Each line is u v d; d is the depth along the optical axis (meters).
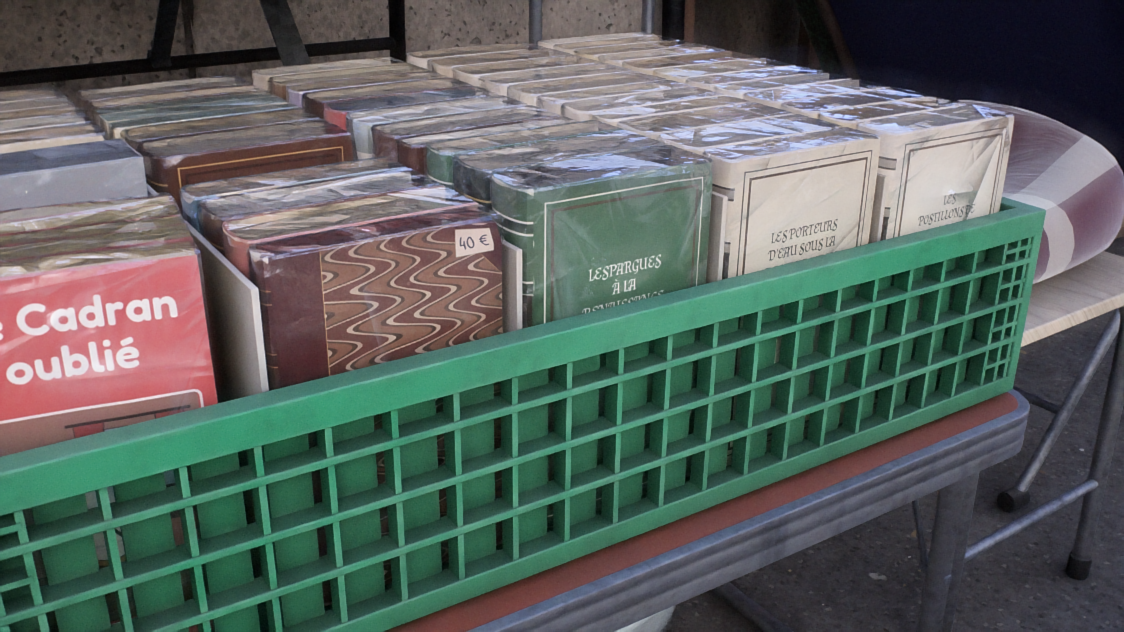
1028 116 0.926
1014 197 0.835
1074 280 0.860
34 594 0.375
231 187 0.493
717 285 0.520
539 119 0.604
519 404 0.468
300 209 0.463
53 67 1.196
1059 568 1.006
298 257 0.415
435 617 0.484
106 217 0.434
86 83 1.311
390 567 0.490
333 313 0.431
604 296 0.505
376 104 0.636
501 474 0.508
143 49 1.334
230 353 0.447
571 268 0.489
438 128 0.582
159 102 0.647
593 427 0.503
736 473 0.571
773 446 0.587
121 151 0.508
